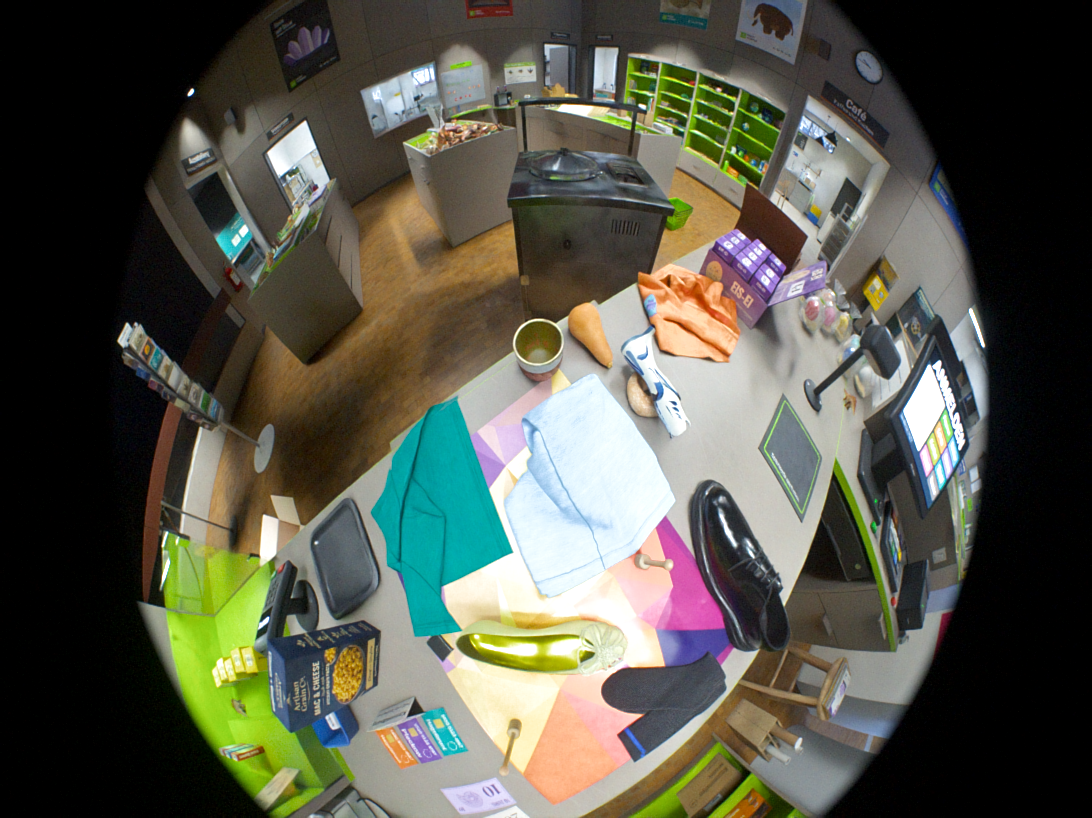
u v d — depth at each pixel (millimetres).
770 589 203
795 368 470
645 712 223
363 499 371
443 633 283
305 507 1216
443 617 297
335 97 1693
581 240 1097
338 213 1886
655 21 1728
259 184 1572
